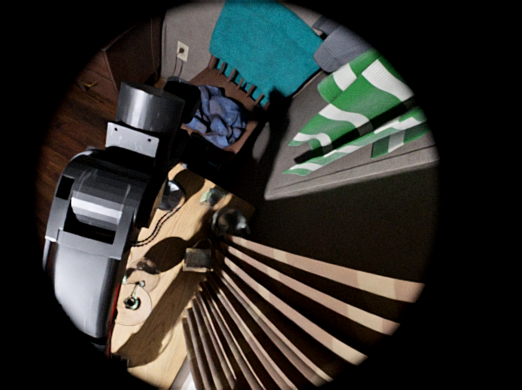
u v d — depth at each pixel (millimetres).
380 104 248
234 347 195
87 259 117
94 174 119
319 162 355
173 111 160
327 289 163
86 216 117
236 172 1281
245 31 627
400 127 203
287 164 576
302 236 343
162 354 447
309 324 133
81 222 120
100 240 119
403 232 185
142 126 152
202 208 529
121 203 121
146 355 432
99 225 123
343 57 404
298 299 183
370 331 100
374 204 239
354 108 268
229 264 340
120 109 147
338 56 407
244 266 330
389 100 233
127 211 123
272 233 445
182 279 491
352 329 119
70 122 992
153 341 445
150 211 139
